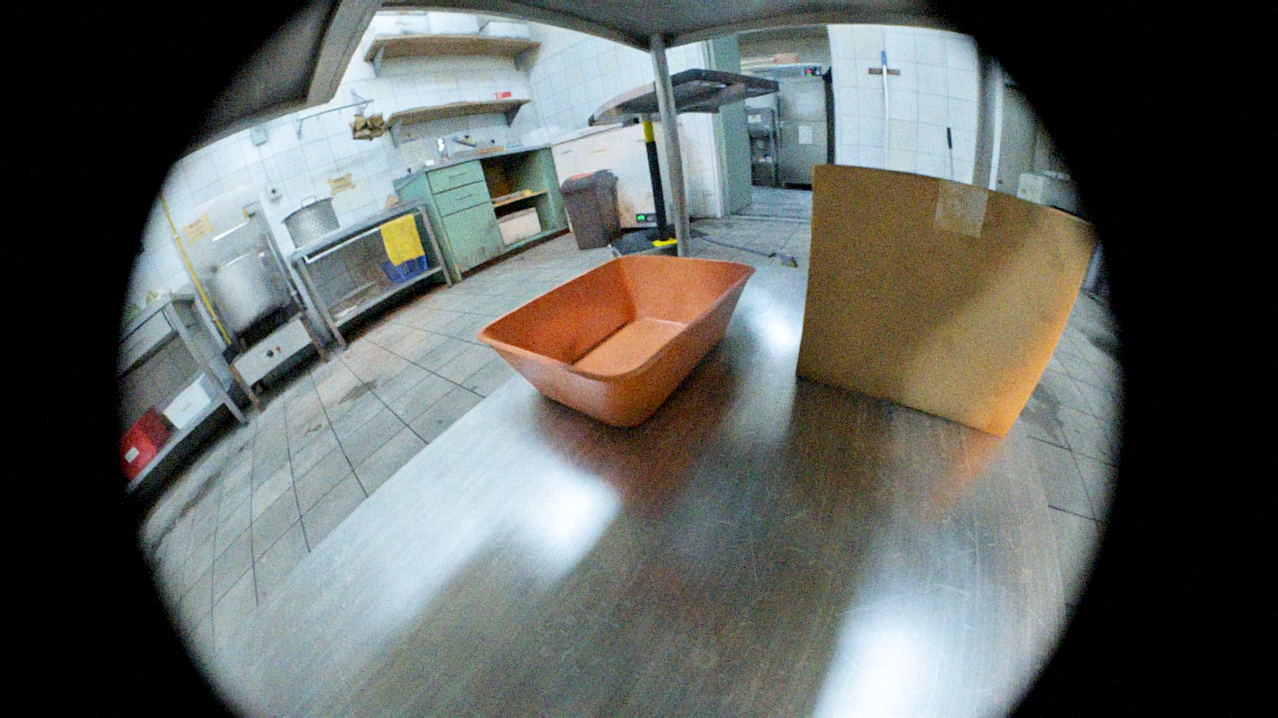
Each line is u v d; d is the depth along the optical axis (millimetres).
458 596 242
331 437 847
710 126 1965
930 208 194
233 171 913
